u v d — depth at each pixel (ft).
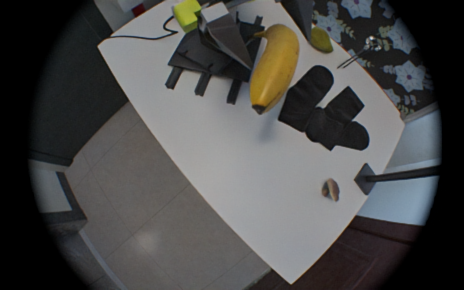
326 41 1.301
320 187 1.168
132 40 1.437
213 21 0.437
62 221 2.394
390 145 1.268
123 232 3.234
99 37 2.085
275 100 0.448
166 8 1.560
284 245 1.066
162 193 3.500
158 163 3.646
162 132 1.224
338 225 1.102
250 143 1.227
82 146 3.573
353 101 1.328
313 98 1.321
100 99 3.128
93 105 3.069
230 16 0.443
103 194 3.408
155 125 1.234
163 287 2.969
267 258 1.042
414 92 1.073
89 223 3.203
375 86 1.412
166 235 3.289
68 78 2.132
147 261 3.109
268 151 1.218
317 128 1.187
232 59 1.289
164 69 1.351
